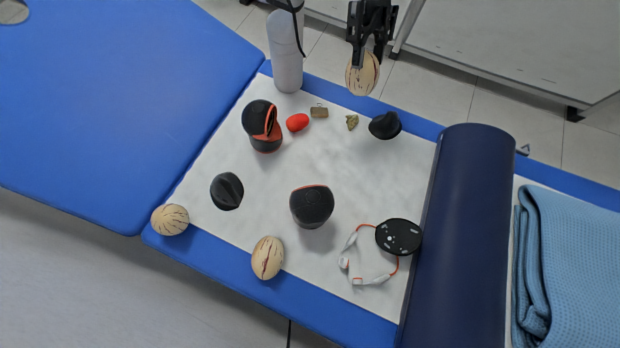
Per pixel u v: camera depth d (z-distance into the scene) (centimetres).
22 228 57.1
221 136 65.1
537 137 149.4
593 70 127.5
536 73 138.7
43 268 43.7
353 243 56.4
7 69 51.8
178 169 59.9
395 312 51.3
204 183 60.0
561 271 47.9
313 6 159.0
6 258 41.7
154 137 59.2
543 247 50.3
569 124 154.1
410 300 49.2
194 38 68.1
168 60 64.3
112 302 42.6
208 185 59.8
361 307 51.6
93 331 33.4
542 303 47.5
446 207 53.4
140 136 58.1
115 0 62.4
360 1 36.3
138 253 79.1
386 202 60.3
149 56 62.8
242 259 54.0
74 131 53.6
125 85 59.2
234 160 62.7
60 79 54.8
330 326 50.1
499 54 137.7
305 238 56.2
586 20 112.3
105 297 43.2
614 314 44.5
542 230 51.8
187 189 59.1
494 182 53.6
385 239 53.6
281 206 58.8
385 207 59.8
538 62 133.7
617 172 142.6
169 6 67.3
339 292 52.2
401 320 49.3
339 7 152.3
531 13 117.4
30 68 53.2
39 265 44.2
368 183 62.1
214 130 66.5
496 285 46.2
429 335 43.5
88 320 35.2
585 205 56.9
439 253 49.5
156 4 66.1
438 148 64.4
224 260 53.8
